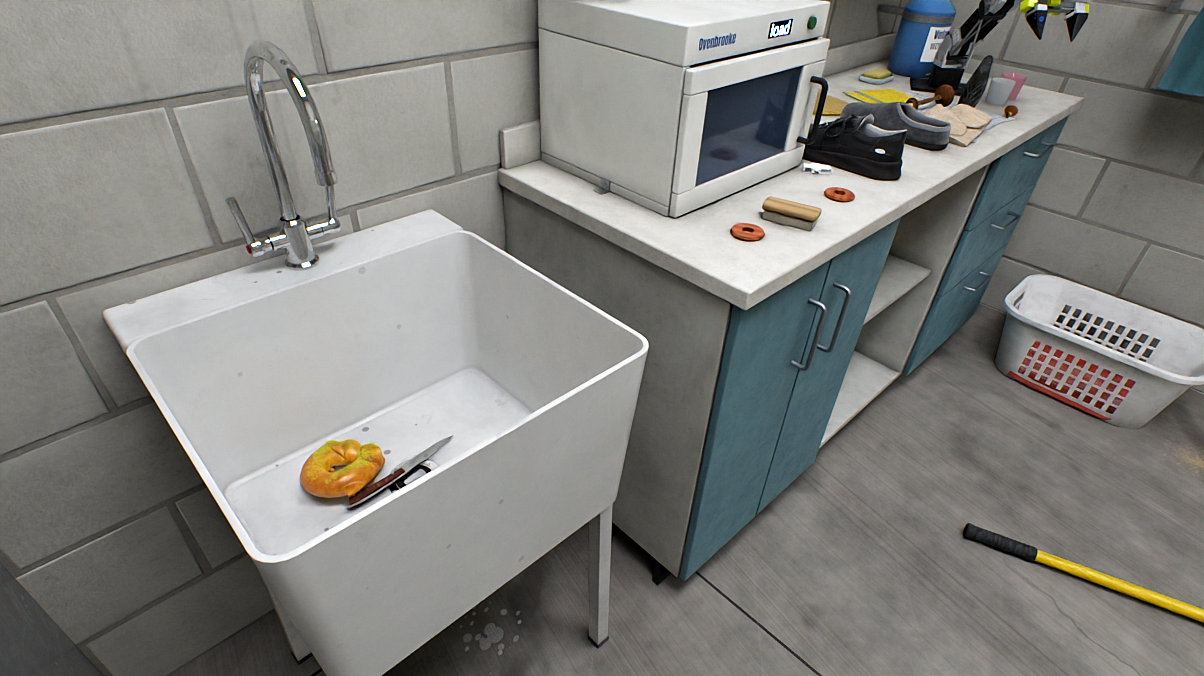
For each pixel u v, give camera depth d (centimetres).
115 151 86.9
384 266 110.7
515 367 122.9
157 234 95.1
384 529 70.1
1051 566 163.4
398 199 120.3
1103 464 195.4
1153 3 194.6
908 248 191.6
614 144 119.0
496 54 120.5
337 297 107.0
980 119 160.8
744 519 157.6
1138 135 209.5
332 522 102.6
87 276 91.4
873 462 192.6
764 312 107.8
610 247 117.8
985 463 193.9
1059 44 214.7
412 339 121.4
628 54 108.0
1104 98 211.9
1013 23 221.5
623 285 119.5
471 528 82.6
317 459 107.5
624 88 111.7
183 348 93.3
